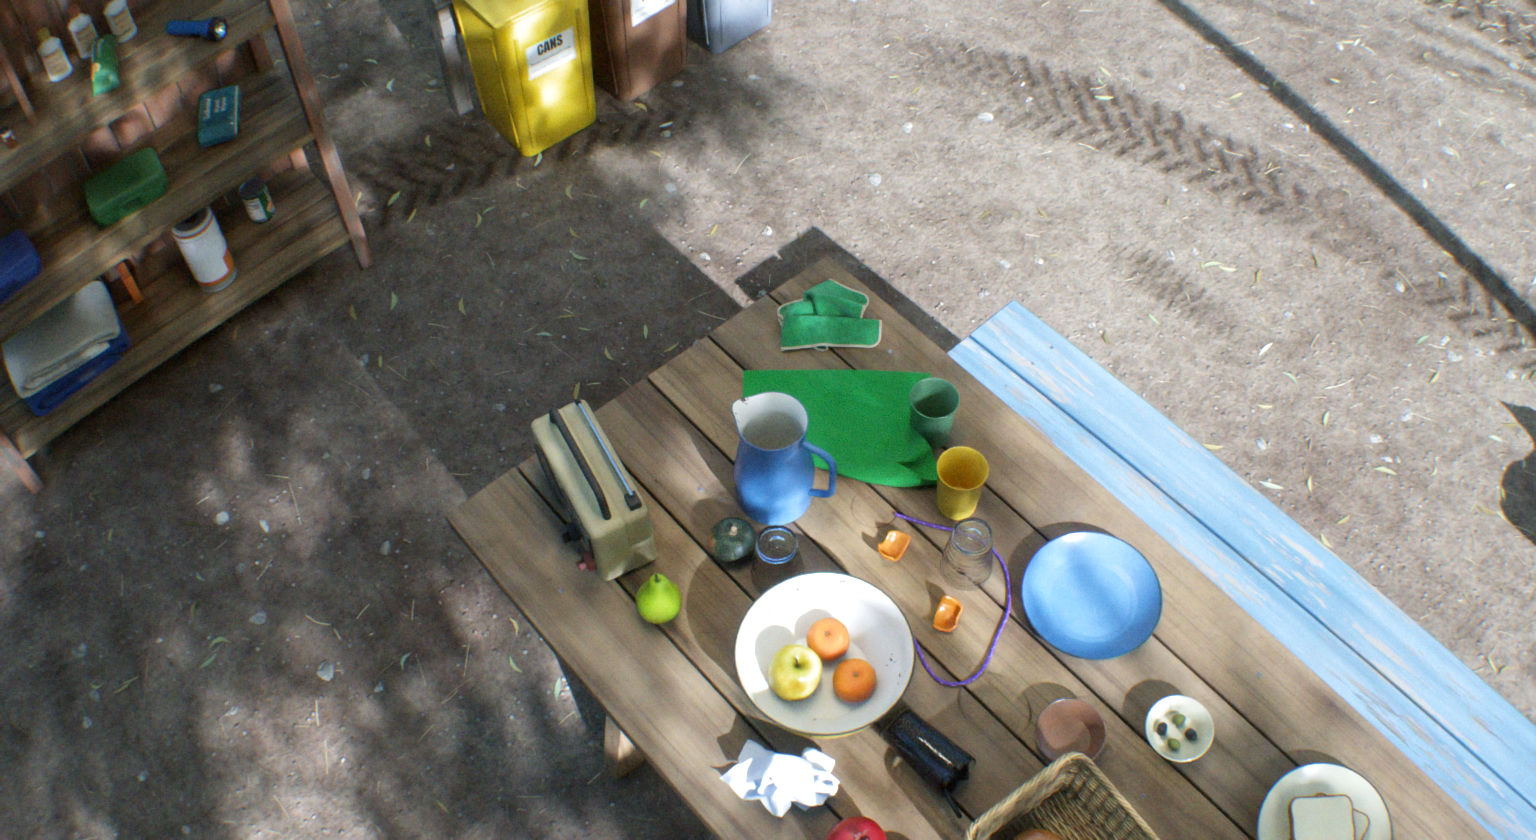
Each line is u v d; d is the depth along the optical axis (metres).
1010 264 3.346
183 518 2.928
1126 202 3.476
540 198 3.505
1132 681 1.869
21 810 2.478
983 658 1.898
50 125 2.501
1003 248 3.378
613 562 1.931
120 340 3.011
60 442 3.060
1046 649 1.913
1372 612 2.252
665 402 2.171
